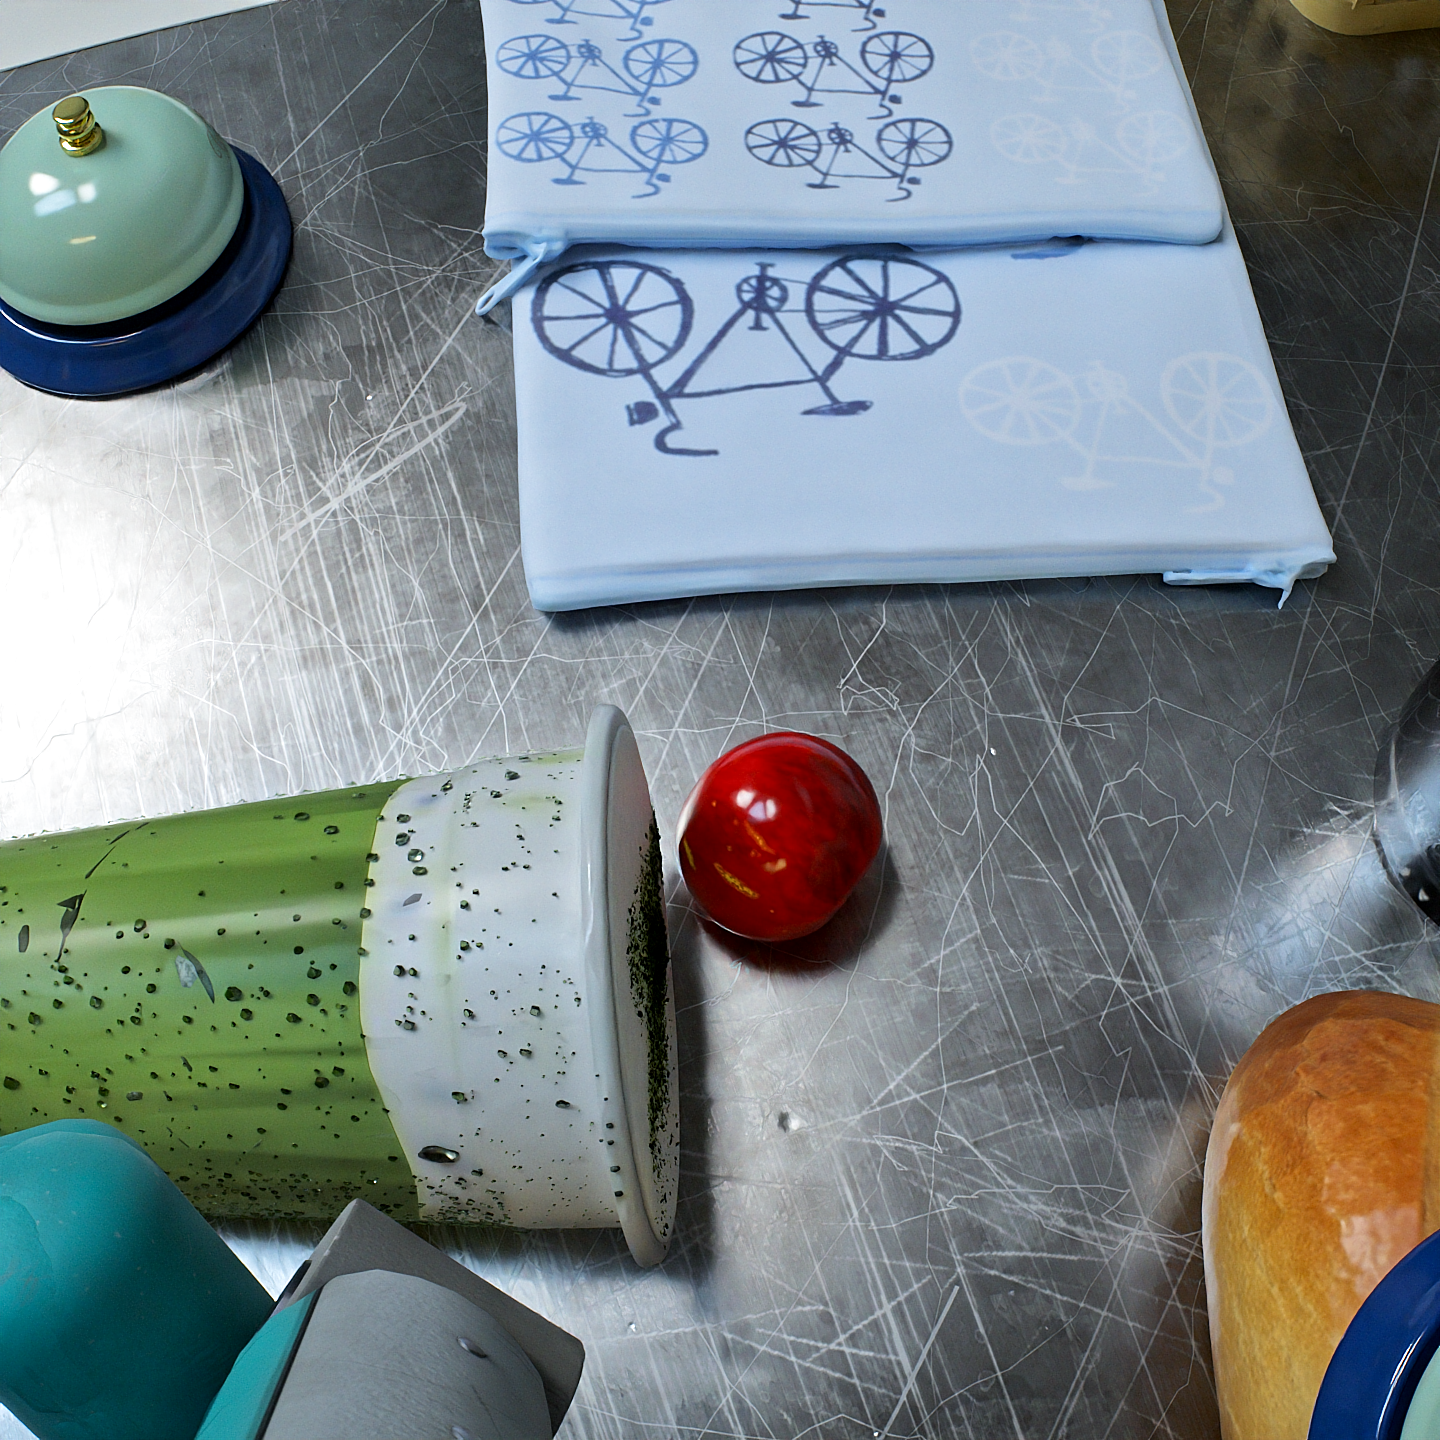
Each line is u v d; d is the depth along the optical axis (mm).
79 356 381
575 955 249
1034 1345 310
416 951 254
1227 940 342
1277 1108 279
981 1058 332
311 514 376
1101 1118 327
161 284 374
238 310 391
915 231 396
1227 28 449
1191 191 398
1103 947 341
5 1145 189
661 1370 307
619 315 390
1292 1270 257
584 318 389
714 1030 333
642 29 420
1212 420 380
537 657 364
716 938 340
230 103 426
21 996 261
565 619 367
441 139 421
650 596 362
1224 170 426
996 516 365
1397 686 367
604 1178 257
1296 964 341
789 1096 328
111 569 370
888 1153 324
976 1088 329
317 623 365
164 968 259
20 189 360
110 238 361
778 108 411
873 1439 302
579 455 373
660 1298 312
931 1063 331
